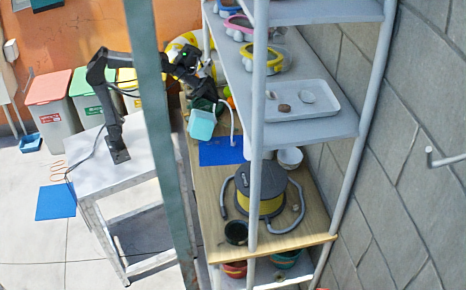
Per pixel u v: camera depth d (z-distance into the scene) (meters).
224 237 1.251
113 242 2.129
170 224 0.807
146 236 2.163
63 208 2.296
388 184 0.870
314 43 1.211
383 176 0.891
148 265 1.879
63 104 2.370
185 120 1.581
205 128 1.496
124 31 2.506
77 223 2.224
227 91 1.755
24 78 2.547
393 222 0.859
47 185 2.436
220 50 1.228
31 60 2.466
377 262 0.960
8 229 2.159
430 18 0.595
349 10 0.716
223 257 1.195
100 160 1.519
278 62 1.089
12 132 2.841
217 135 1.616
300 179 1.428
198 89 1.376
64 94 2.335
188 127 1.574
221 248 1.220
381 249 0.932
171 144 0.654
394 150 0.822
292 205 1.340
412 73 0.701
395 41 0.741
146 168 1.482
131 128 1.659
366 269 1.034
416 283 0.751
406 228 0.798
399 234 0.833
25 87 2.381
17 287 1.844
